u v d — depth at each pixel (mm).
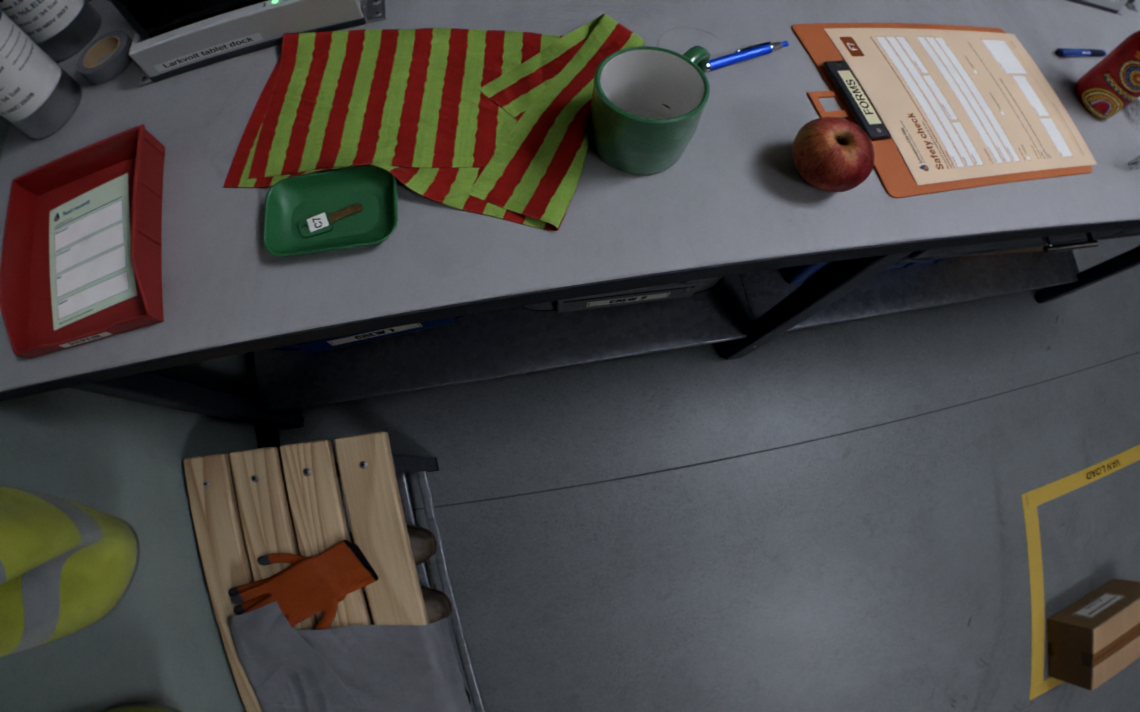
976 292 1226
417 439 1357
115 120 531
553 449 1353
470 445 1354
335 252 496
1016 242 675
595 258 495
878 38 546
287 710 810
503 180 506
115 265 488
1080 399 1371
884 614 1267
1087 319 1420
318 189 501
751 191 508
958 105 530
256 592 831
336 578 847
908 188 508
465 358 1193
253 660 822
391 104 523
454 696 843
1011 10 576
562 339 1201
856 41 544
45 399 618
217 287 491
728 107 526
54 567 450
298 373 1186
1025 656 1224
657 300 1183
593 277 492
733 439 1357
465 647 1160
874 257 684
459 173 509
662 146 453
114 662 589
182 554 851
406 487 1229
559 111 508
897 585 1282
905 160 514
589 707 1231
